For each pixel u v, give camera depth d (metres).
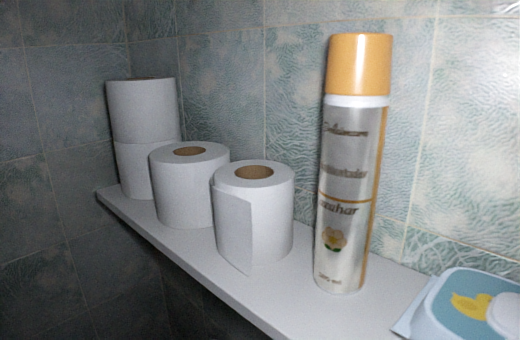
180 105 0.564
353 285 0.286
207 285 0.324
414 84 0.280
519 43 0.214
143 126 0.453
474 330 0.189
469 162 0.263
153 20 0.557
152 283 0.850
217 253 0.359
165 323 0.918
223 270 0.330
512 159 0.238
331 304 0.282
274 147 0.426
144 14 0.574
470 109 0.252
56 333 0.672
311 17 0.335
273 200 0.313
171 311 0.883
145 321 0.860
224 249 0.344
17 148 0.546
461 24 0.239
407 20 0.268
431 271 0.312
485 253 0.270
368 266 0.333
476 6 0.227
